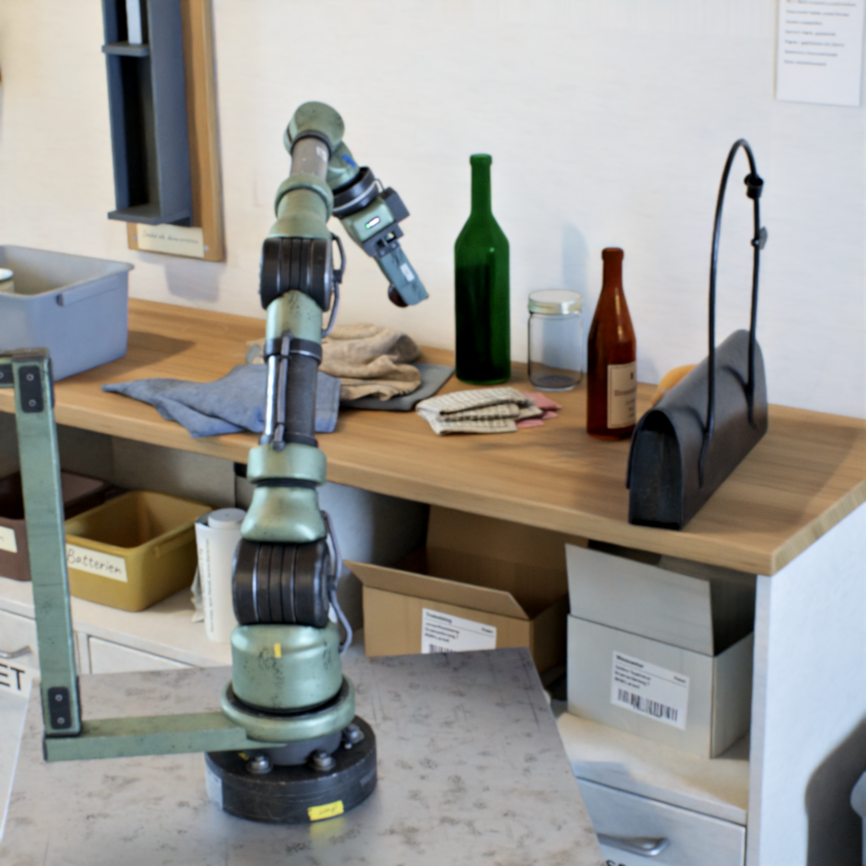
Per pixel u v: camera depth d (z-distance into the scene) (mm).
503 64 2584
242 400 2424
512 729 2039
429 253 2736
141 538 2880
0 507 2926
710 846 2196
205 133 2874
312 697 1862
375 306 2815
